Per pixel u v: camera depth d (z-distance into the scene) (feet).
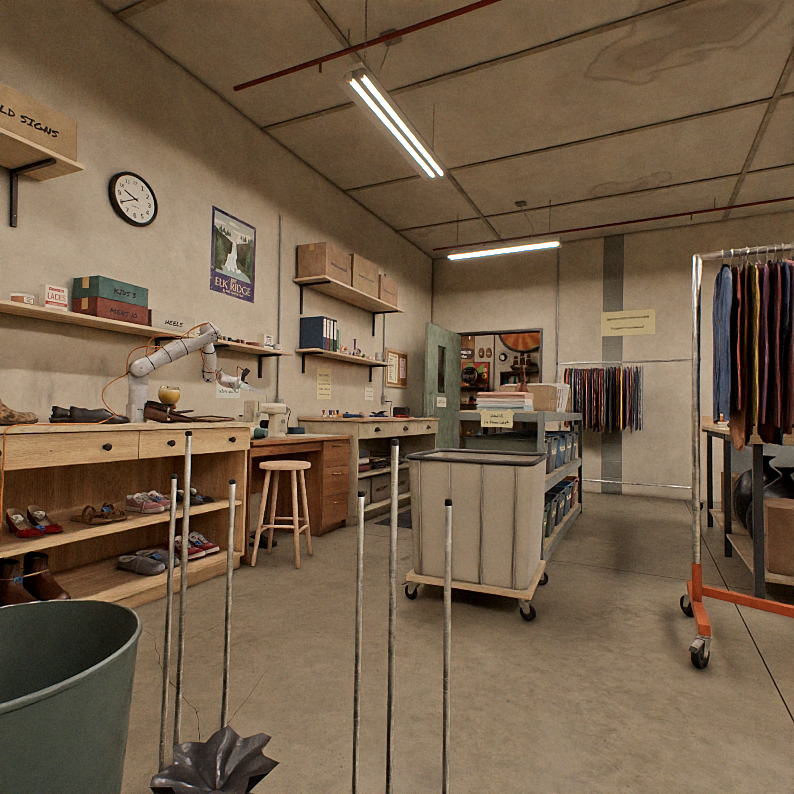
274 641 6.968
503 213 18.723
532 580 8.341
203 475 10.582
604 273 20.992
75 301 8.957
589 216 18.964
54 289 8.348
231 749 1.918
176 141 11.059
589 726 5.243
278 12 9.638
